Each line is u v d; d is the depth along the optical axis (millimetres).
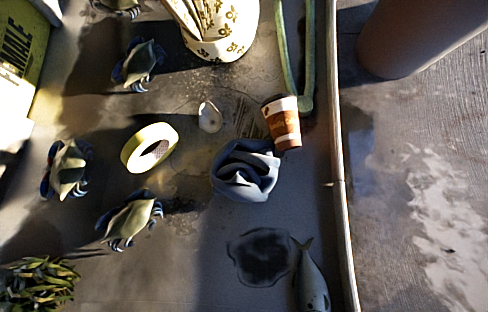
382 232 1341
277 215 544
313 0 688
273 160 536
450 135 1487
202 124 602
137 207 525
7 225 559
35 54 656
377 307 1250
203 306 498
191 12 481
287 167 575
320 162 577
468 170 1429
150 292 509
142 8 724
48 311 494
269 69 655
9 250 544
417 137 1489
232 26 560
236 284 507
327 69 636
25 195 576
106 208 560
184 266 520
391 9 1329
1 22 601
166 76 658
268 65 659
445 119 1515
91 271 525
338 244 514
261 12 710
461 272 1296
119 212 528
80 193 563
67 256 535
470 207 1376
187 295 505
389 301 1257
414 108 1542
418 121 1517
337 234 520
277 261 517
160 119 622
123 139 608
